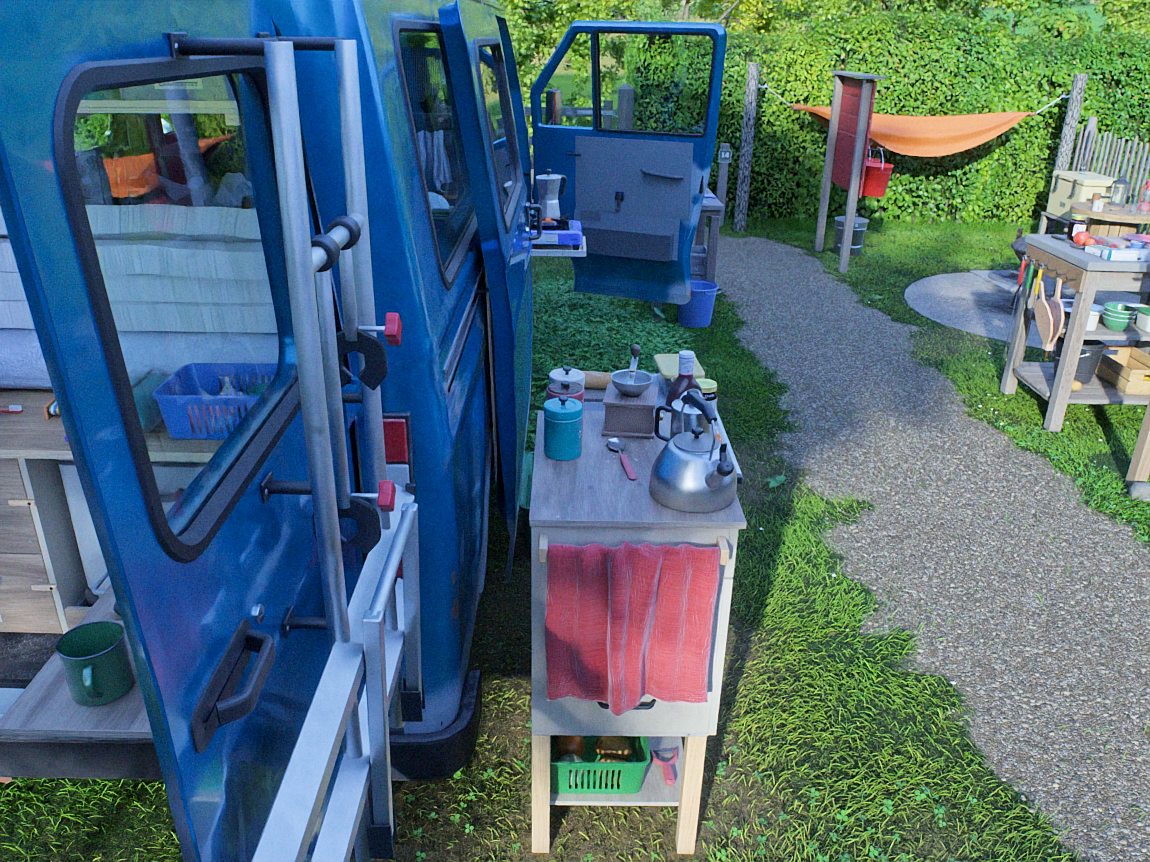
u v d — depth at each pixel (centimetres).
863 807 220.9
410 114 164.6
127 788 220.3
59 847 204.4
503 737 241.4
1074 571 321.9
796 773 231.1
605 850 208.1
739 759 235.4
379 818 132.3
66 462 191.8
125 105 153.8
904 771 232.0
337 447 117.9
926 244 833.5
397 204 150.4
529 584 307.6
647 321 571.3
